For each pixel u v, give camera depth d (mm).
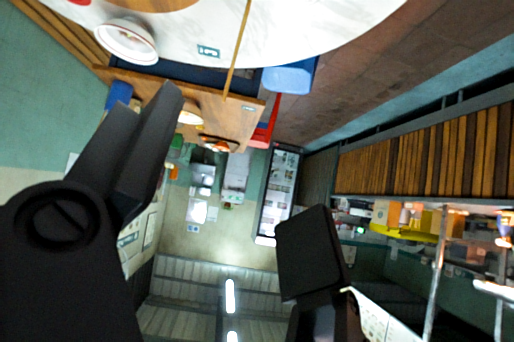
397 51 1375
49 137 1244
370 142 2601
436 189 1584
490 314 2962
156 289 4399
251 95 893
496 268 3001
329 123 2931
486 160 1267
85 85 1455
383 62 1517
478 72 1380
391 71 1593
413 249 4521
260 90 2380
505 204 1118
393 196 2016
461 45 1206
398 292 5389
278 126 3478
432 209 2174
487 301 3022
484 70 1353
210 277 4617
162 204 4234
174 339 3108
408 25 1159
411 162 1893
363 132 2981
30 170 1161
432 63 1400
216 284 4646
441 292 3689
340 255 92
